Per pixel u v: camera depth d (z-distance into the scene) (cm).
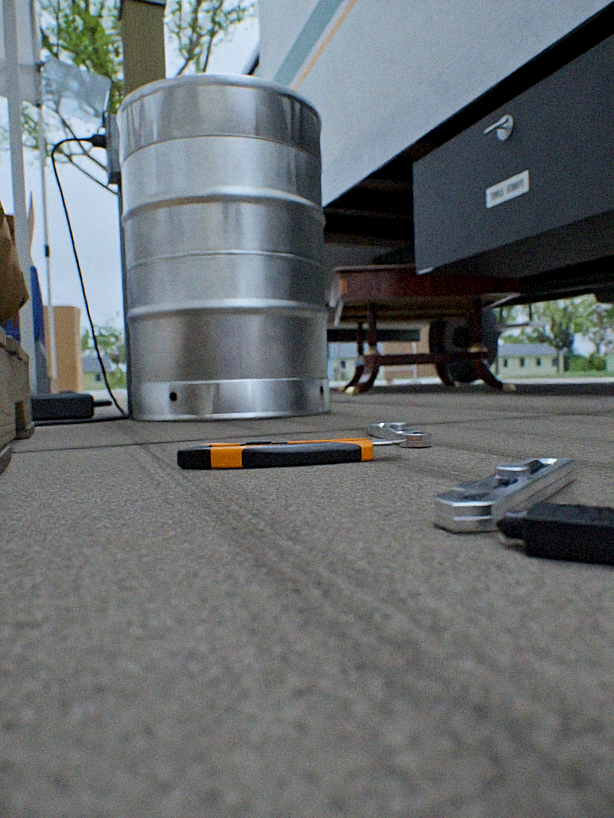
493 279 234.2
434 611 16.5
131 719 11.6
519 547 22.3
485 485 28.8
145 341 107.9
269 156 103.8
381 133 210.7
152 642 15.1
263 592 18.5
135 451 59.9
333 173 248.7
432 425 79.7
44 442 73.6
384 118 209.4
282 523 27.4
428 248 192.7
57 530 27.5
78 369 531.8
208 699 12.3
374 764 10.0
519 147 152.7
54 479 43.1
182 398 103.9
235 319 102.7
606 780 9.4
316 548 23.1
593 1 126.1
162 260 104.0
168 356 104.7
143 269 107.0
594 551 19.9
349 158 234.5
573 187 137.4
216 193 100.8
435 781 9.6
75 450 62.8
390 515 28.3
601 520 20.3
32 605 18.0
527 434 63.7
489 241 165.2
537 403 128.4
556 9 135.4
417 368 729.2
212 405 103.0
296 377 108.4
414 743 10.6
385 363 330.0
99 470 47.0
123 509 31.7
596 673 12.8
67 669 13.8
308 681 12.9
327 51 249.4
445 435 65.6
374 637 15.0
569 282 285.7
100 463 51.3
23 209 130.7
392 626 15.6
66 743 10.9
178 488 37.6
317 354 113.6
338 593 18.2
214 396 102.9
